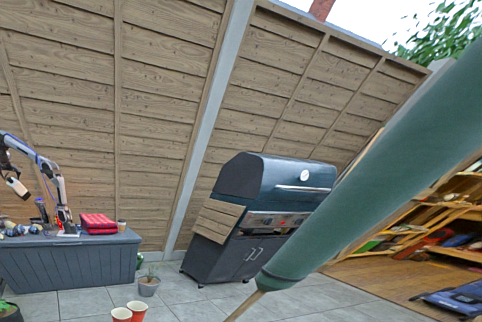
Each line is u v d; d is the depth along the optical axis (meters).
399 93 1.366
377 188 0.328
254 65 1.053
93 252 1.307
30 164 1.169
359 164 0.342
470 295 1.580
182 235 1.987
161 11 0.836
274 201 1.078
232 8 0.868
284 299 1.687
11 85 0.892
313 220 0.421
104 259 1.388
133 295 1.580
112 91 1.000
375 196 0.335
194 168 1.411
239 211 1.098
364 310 1.628
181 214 1.727
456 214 2.377
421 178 0.302
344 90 1.263
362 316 1.549
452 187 2.355
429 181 0.307
